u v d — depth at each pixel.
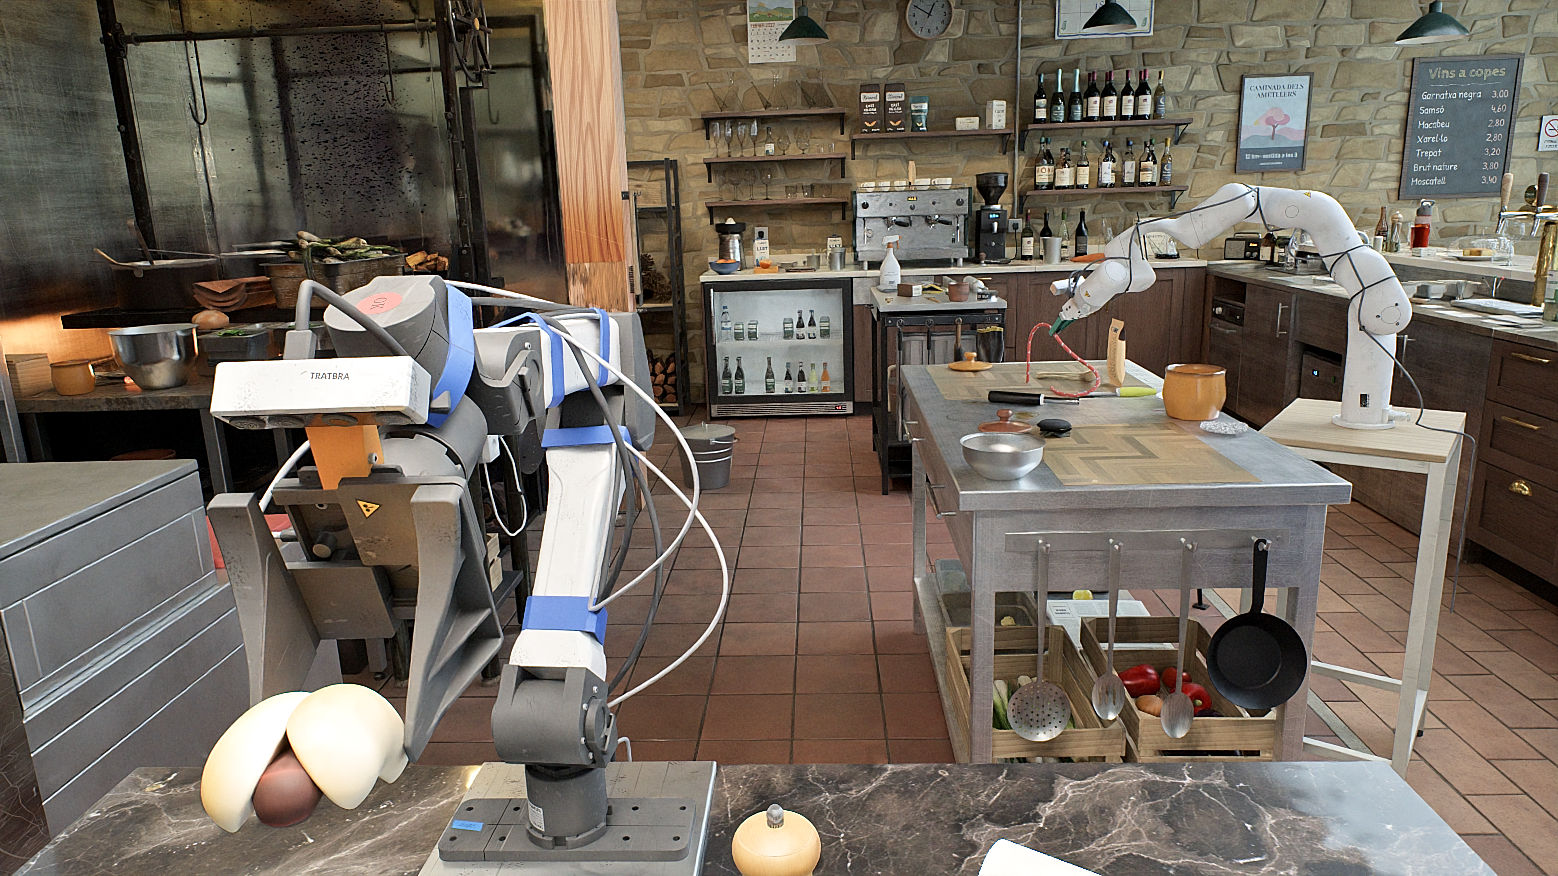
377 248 3.582
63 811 1.139
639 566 3.984
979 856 0.800
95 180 3.737
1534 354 3.315
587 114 4.278
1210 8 6.263
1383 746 2.568
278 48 4.274
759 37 6.405
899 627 3.353
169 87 4.179
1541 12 6.194
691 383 6.990
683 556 4.077
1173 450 2.061
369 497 0.476
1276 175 6.484
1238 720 2.013
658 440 6.001
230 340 2.981
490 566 3.182
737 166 6.617
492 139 4.327
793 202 6.415
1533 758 2.495
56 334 3.530
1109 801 0.865
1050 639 2.510
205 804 0.365
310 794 0.365
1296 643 1.869
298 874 0.807
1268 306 5.270
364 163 4.373
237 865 0.821
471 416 0.585
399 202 4.408
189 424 3.398
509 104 4.289
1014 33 6.348
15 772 1.058
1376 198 6.494
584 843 0.794
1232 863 0.782
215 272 3.591
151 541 1.320
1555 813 2.279
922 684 2.967
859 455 5.510
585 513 0.825
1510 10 6.192
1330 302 4.665
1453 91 6.301
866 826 0.842
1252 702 1.876
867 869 0.789
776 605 3.565
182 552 1.383
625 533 0.751
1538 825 2.240
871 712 2.819
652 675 3.080
